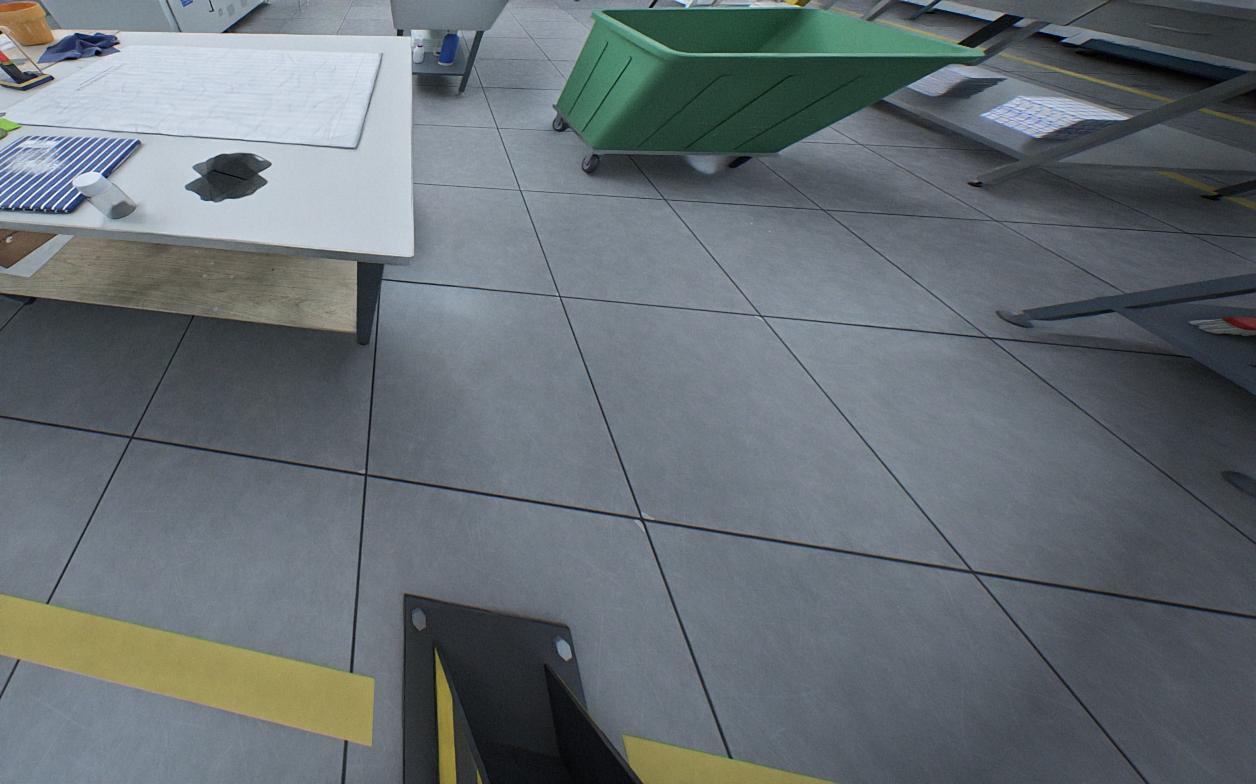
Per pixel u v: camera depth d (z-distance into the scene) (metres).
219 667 0.630
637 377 0.985
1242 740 0.556
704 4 3.249
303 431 0.904
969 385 0.951
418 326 1.114
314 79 0.813
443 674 0.557
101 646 0.650
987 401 0.921
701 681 0.609
